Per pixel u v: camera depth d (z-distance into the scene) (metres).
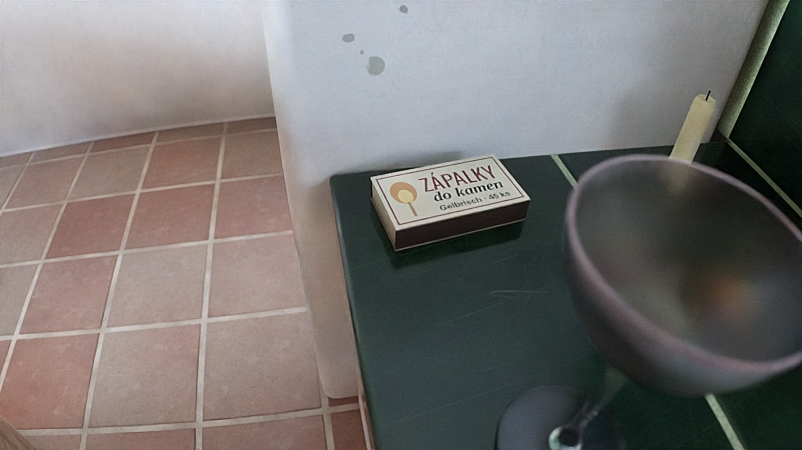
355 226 0.375
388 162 0.430
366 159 0.423
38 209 1.008
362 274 0.340
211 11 1.068
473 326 0.310
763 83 0.424
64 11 0.968
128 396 0.694
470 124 0.419
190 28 1.084
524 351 0.296
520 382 0.280
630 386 0.276
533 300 0.326
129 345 0.764
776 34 0.396
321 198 0.444
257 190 1.069
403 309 0.319
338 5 0.326
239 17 1.095
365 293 0.328
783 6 0.384
